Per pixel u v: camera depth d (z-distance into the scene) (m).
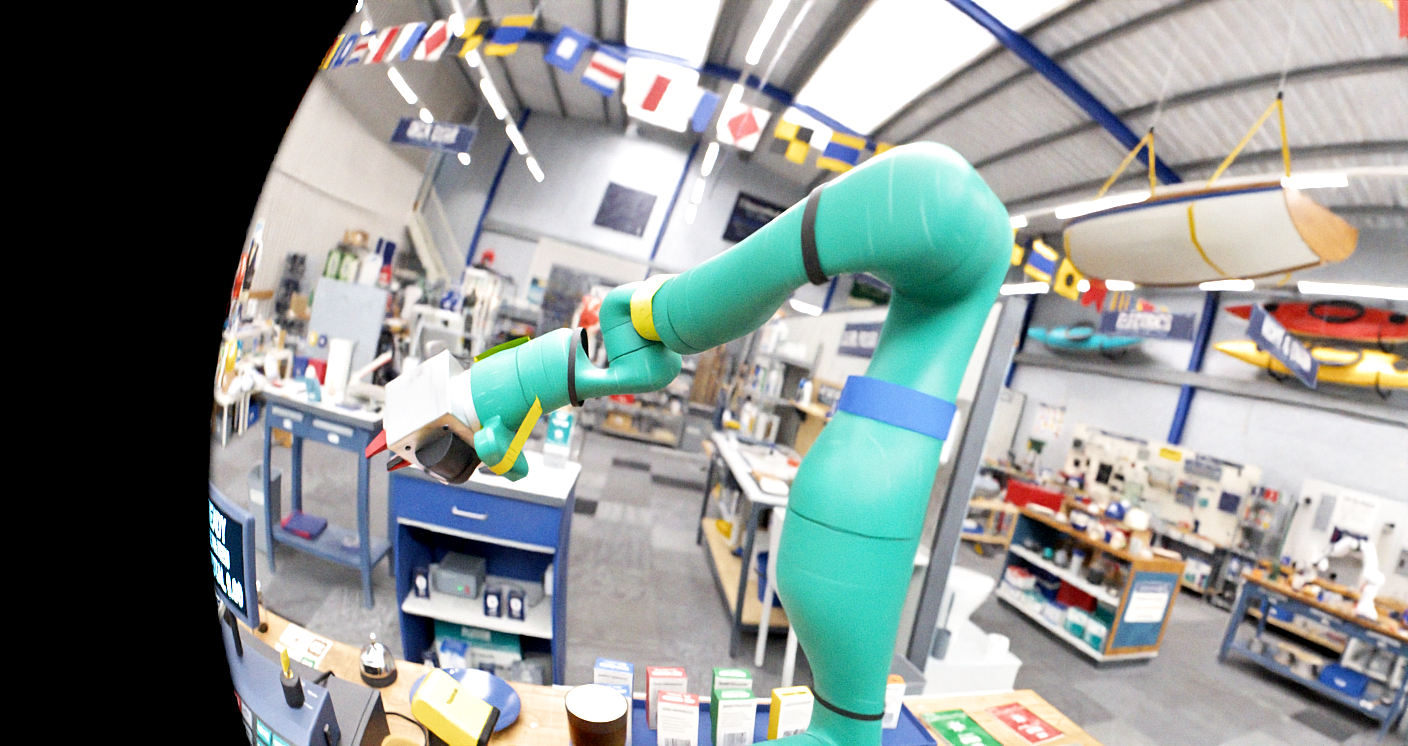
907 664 2.415
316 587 0.867
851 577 0.318
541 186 8.380
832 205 0.300
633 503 4.192
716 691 0.718
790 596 0.320
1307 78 4.698
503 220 7.953
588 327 6.500
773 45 6.689
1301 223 3.169
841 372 3.862
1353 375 6.511
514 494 1.219
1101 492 9.782
